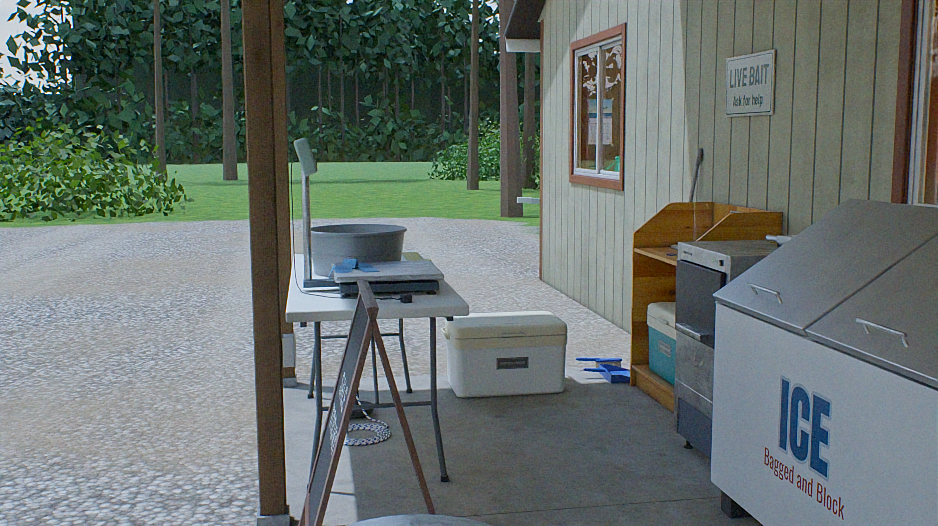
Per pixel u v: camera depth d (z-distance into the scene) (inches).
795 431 107.59
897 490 88.96
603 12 265.12
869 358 92.46
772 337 112.44
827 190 152.72
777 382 111.52
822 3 152.71
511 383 189.24
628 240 249.34
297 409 180.98
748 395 119.09
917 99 130.14
